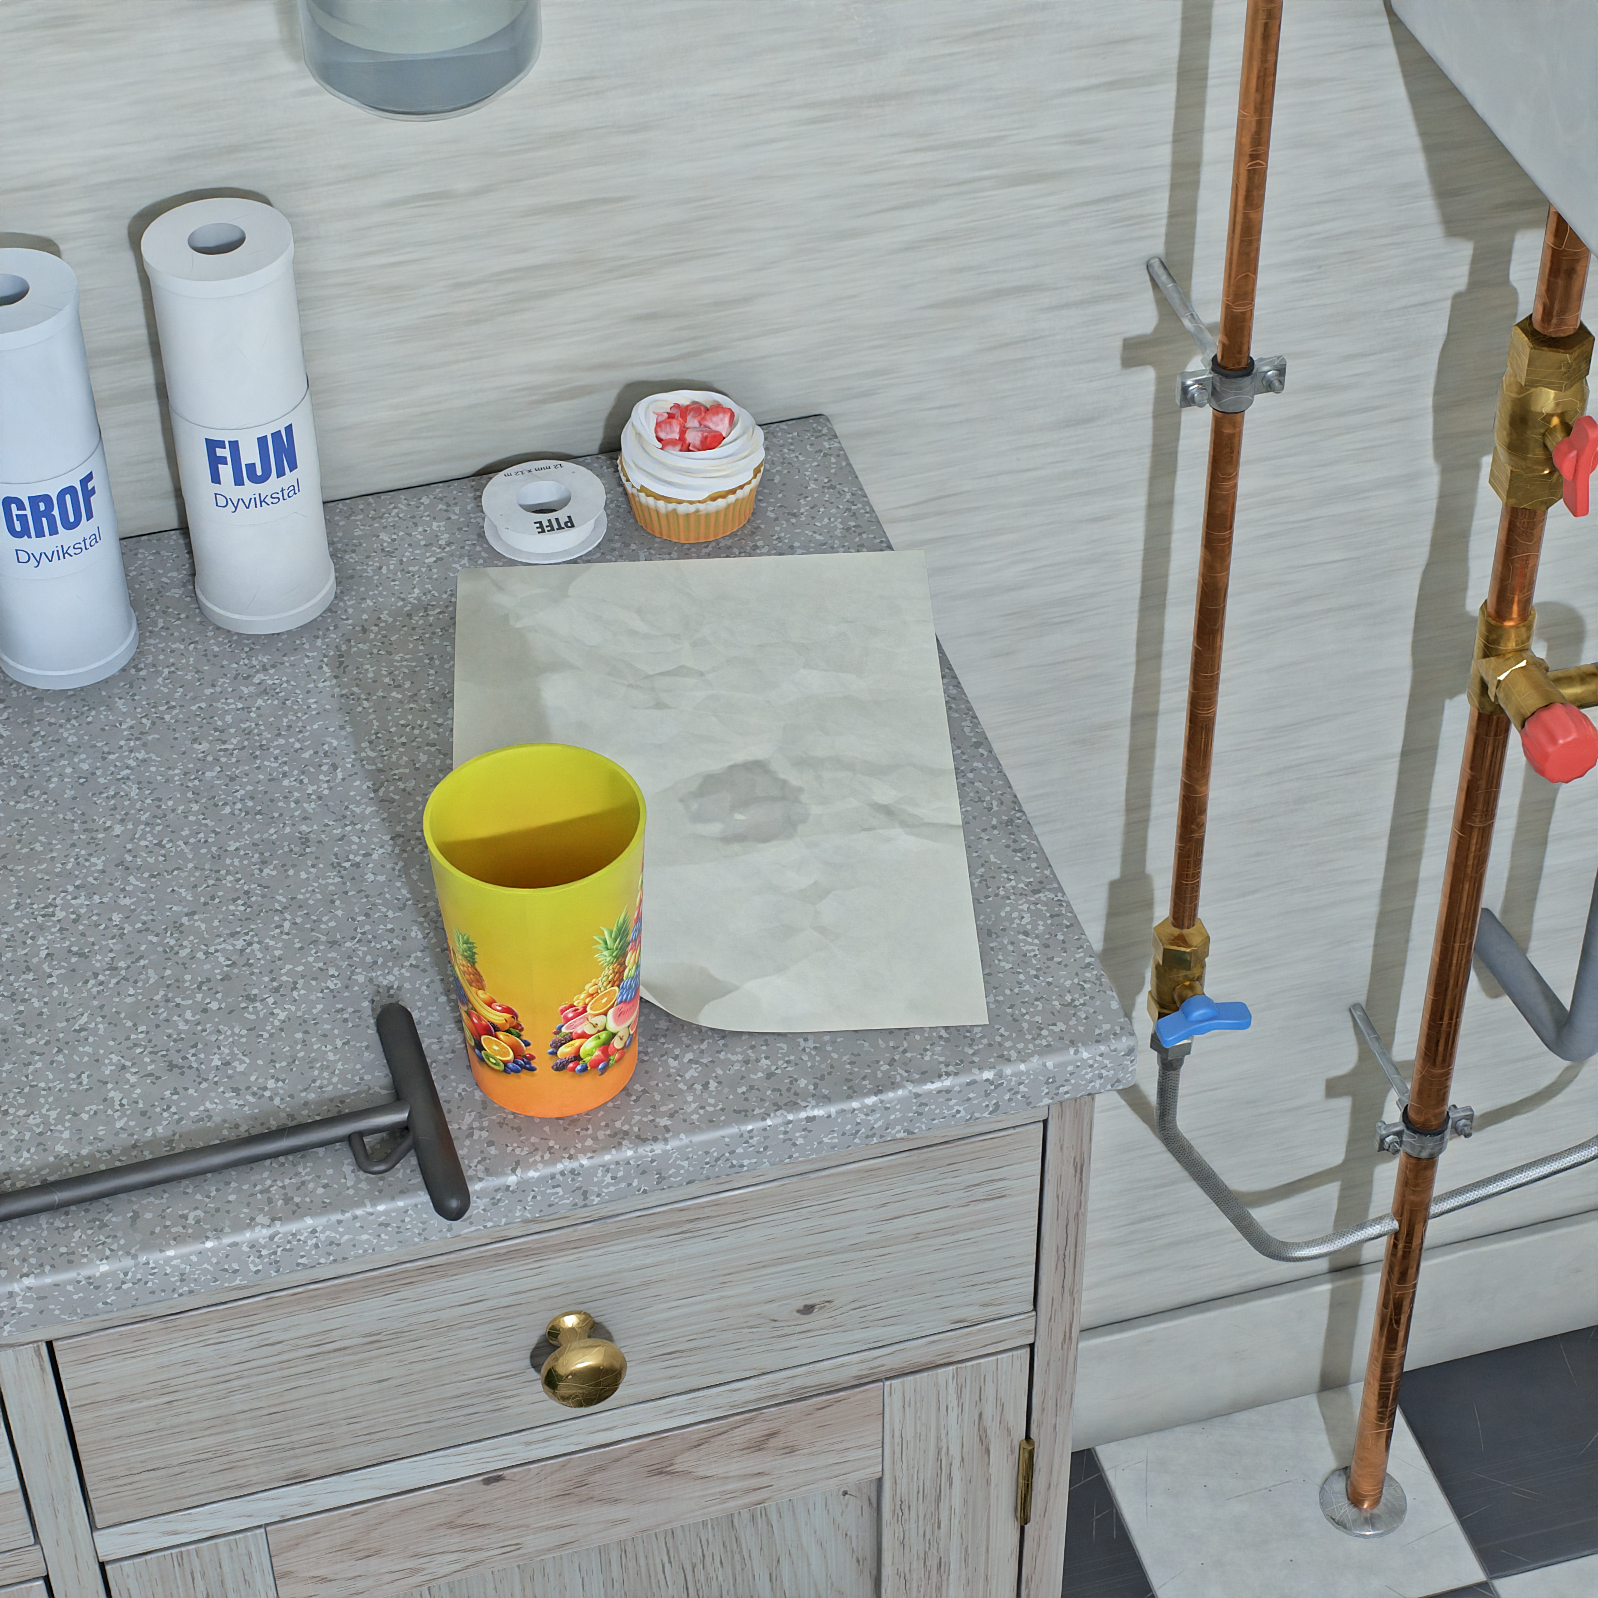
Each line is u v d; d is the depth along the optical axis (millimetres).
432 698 1514
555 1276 1372
